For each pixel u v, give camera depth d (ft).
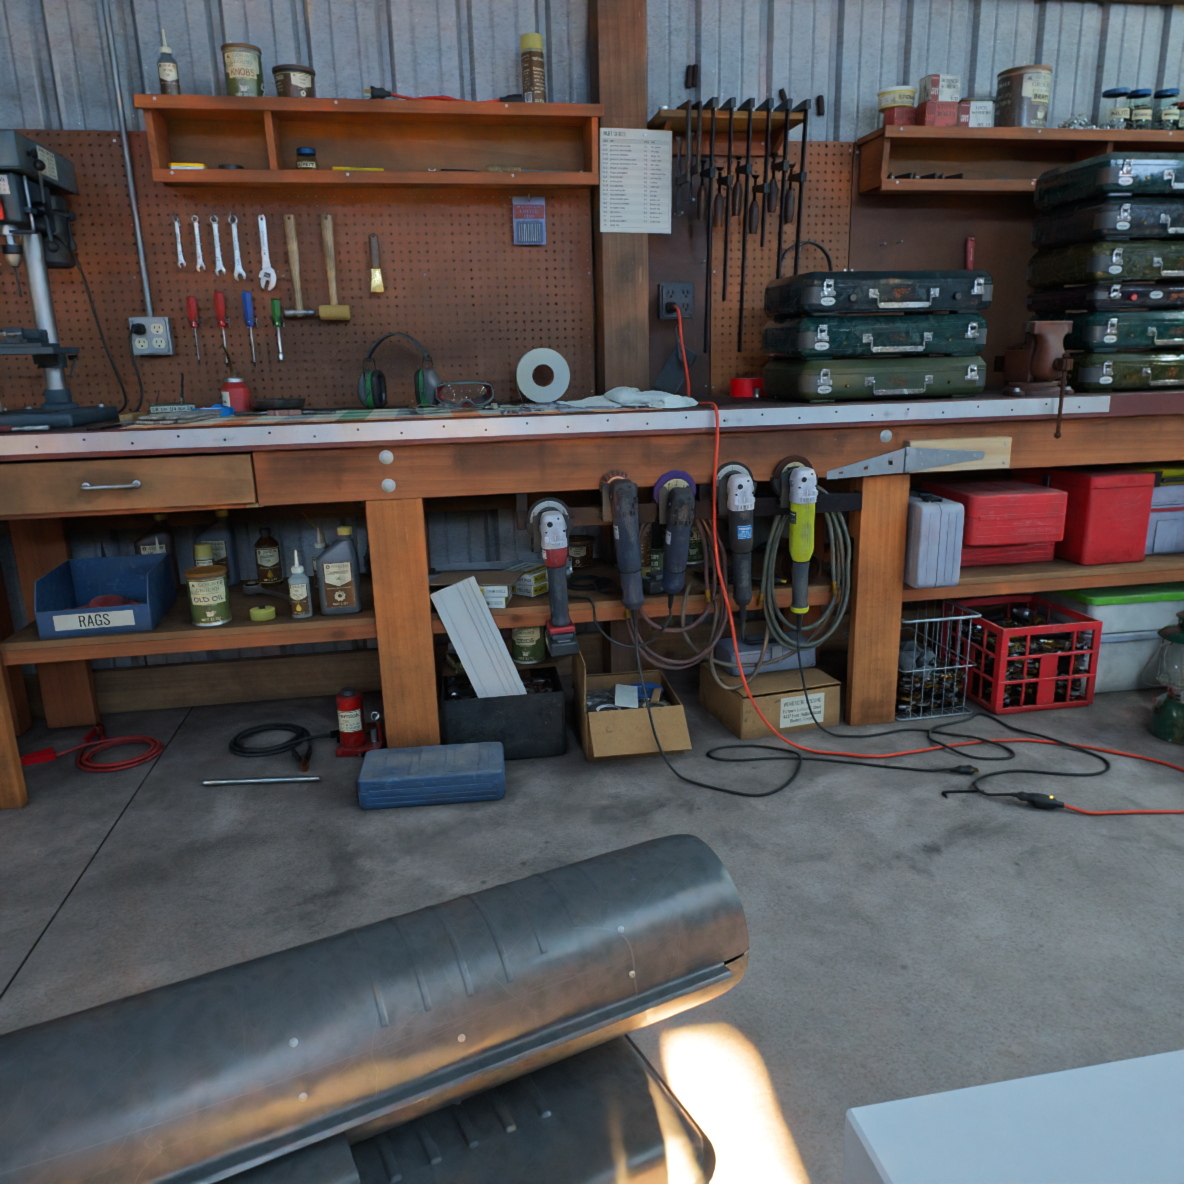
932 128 8.902
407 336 8.580
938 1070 4.621
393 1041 2.948
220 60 8.460
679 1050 4.794
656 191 8.820
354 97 8.675
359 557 9.758
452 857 6.682
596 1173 3.113
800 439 7.993
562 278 9.232
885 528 8.351
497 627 8.083
